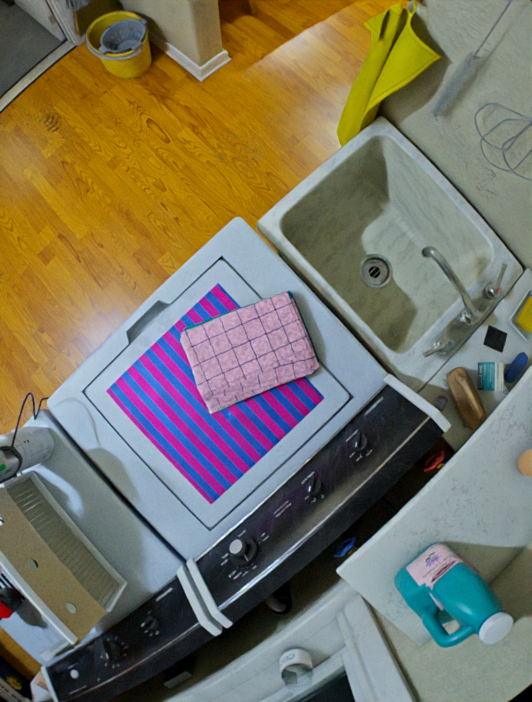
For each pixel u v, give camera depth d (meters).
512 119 0.823
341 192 1.549
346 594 0.973
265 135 2.143
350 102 1.247
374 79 1.074
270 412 1.164
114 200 2.124
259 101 2.153
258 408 1.165
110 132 2.143
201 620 0.993
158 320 1.176
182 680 1.178
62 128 2.145
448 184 1.257
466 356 1.232
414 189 1.377
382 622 0.828
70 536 1.136
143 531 1.151
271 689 0.957
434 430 1.016
